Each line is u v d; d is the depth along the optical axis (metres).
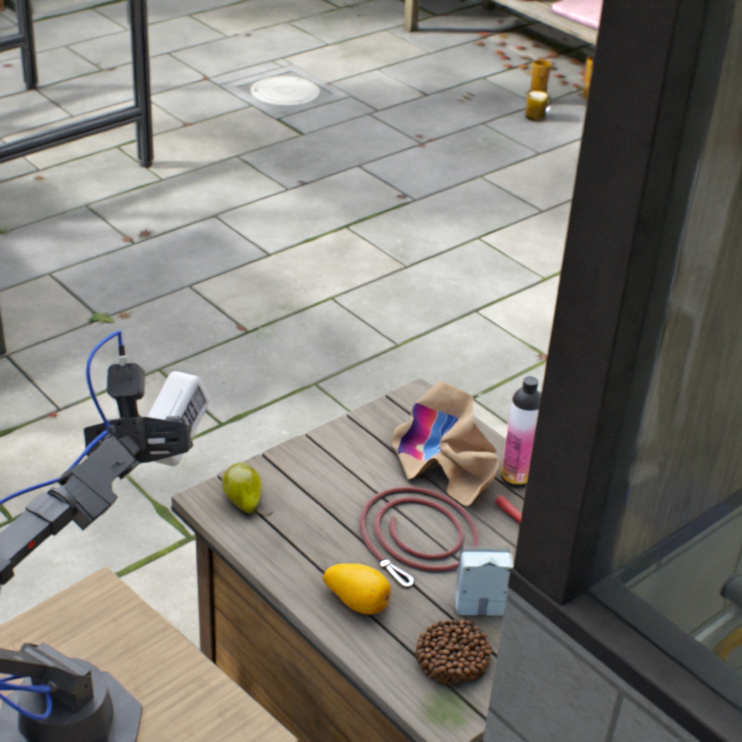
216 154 4.577
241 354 3.624
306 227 4.197
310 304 3.841
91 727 1.810
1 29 5.411
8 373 3.505
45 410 3.385
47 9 5.598
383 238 4.164
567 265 1.263
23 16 4.758
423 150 4.673
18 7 4.757
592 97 1.160
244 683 2.317
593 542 1.435
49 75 5.053
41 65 5.126
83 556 2.968
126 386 1.785
